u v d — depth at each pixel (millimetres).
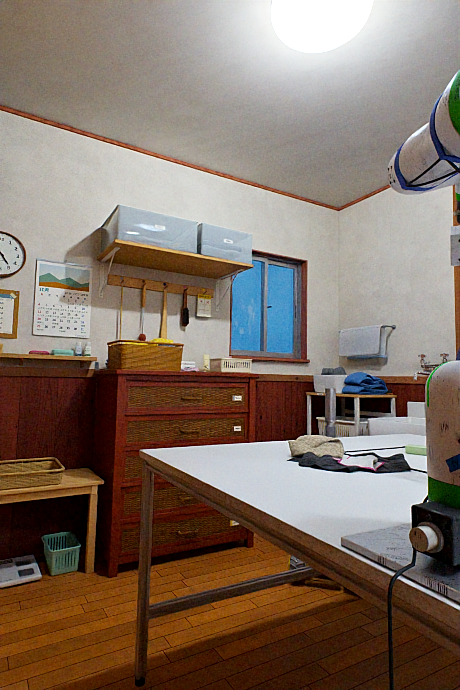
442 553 507
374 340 3071
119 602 1826
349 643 1574
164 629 1636
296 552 701
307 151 2754
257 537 2602
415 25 1794
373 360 3221
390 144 2663
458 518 504
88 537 2098
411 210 3016
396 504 836
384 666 1455
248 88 2179
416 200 2987
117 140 2672
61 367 2439
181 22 1794
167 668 1420
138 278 2686
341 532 672
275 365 3199
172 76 2106
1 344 2243
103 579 2030
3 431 2268
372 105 2297
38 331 2382
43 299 2405
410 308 2973
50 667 1420
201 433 2356
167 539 2222
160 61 2011
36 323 2379
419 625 502
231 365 2495
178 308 2828
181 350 2320
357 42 1882
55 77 2135
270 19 1771
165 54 1968
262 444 1591
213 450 1432
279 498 859
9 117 2390
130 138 2647
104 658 1466
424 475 1110
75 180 2546
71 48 1949
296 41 1777
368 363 3260
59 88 2214
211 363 2575
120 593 1901
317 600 1872
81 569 2133
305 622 1701
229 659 1470
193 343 2868
